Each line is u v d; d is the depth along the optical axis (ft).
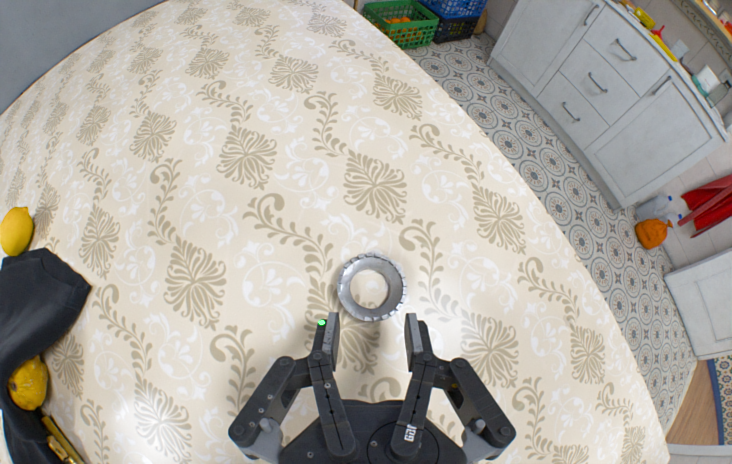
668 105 2.801
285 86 1.057
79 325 0.551
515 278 0.884
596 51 3.474
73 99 0.871
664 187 4.259
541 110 5.235
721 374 3.073
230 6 1.293
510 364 0.763
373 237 0.862
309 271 0.789
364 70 1.164
